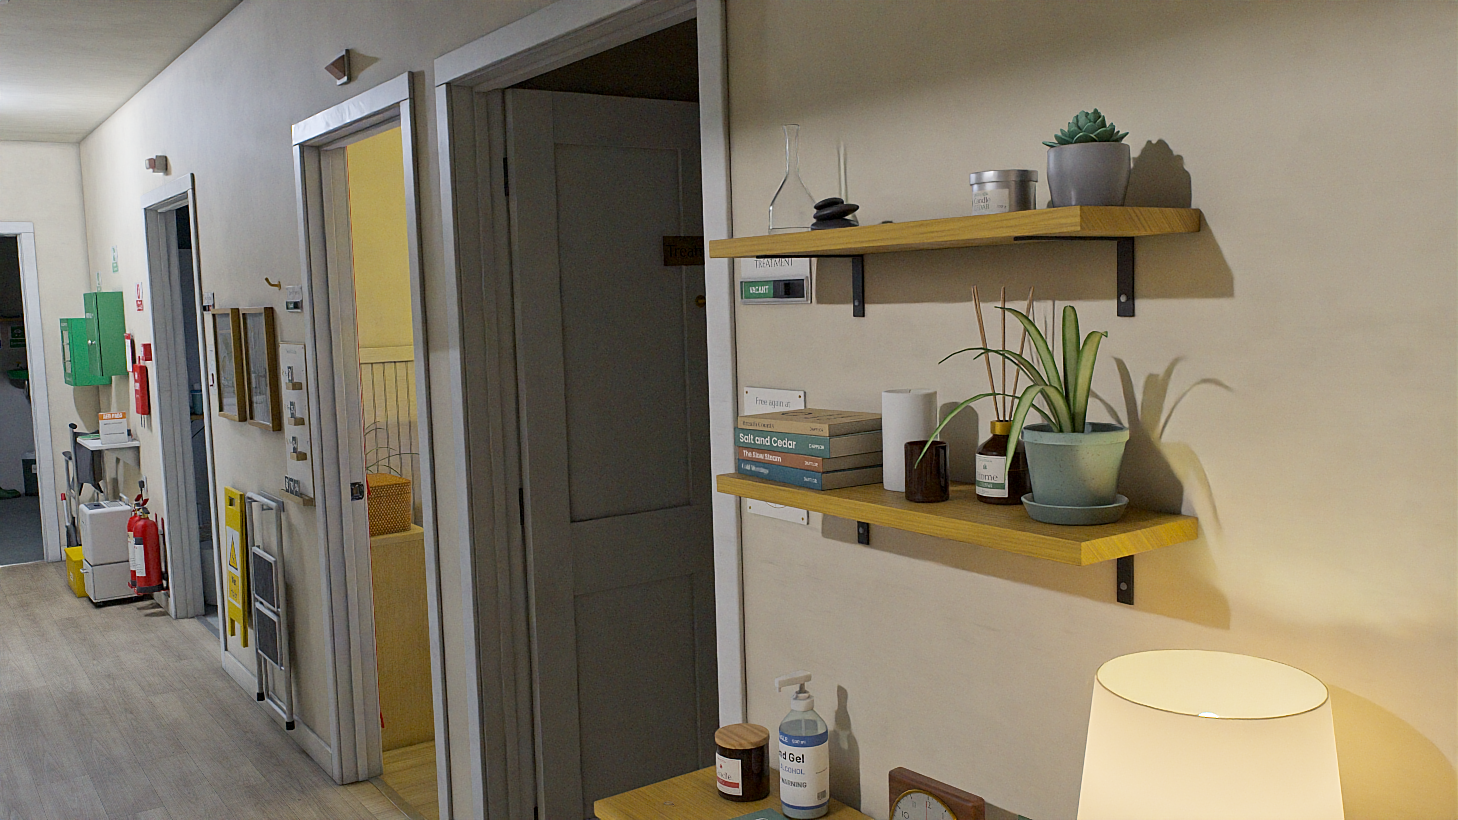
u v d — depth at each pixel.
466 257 2.808
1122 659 1.179
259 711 4.660
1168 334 1.282
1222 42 1.205
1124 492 1.344
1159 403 1.298
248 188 4.302
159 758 4.202
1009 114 1.435
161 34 4.631
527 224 2.843
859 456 1.540
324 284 3.787
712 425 1.979
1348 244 1.118
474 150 2.804
